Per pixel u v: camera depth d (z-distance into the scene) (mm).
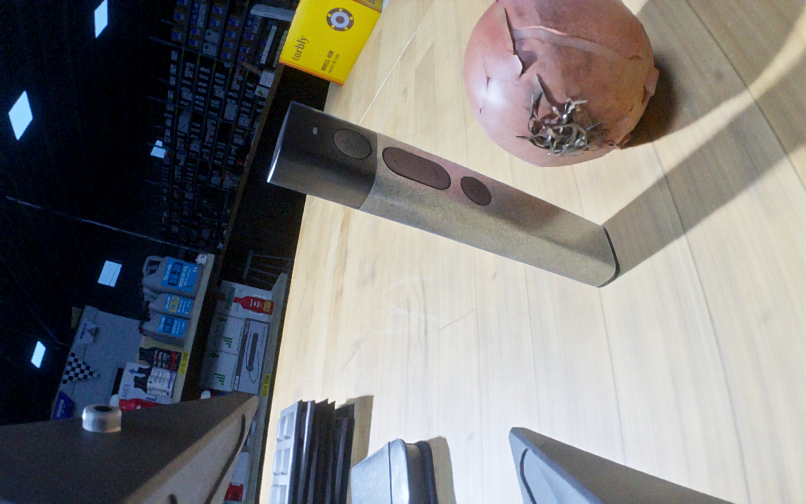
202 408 75
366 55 747
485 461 197
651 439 126
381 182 119
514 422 187
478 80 150
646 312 142
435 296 287
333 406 365
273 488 343
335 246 569
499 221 135
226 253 4981
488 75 144
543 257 145
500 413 198
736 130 123
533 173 223
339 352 441
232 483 1804
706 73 137
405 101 460
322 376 474
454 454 220
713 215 126
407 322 315
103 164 10397
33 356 7500
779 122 109
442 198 127
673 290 134
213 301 2517
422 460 236
